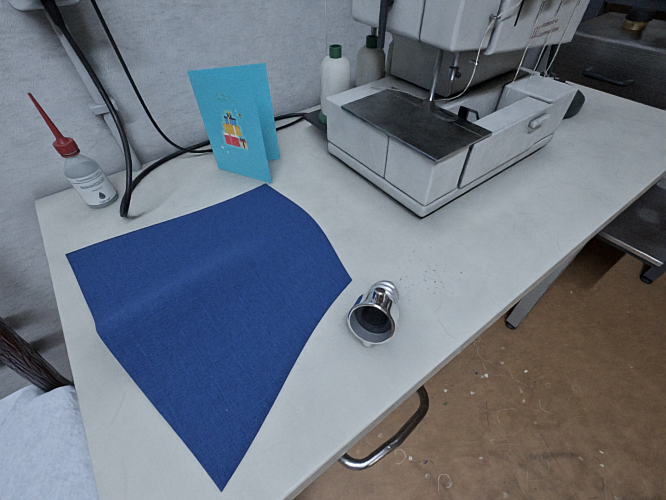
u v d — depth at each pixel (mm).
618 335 1164
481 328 353
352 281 391
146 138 549
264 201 491
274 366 322
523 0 365
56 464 512
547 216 461
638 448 936
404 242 432
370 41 526
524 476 894
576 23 462
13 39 399
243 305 369
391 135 413
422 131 415
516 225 450
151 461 272
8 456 517
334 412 294
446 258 413
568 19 443
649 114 651
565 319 1209
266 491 257
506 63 514
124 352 318
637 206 1014
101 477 265
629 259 1394
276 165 556
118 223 466
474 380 1066
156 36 478
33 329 631
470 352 1130
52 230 458
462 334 343
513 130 445
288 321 355
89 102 474
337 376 316
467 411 1004
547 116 468
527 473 899
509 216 463
